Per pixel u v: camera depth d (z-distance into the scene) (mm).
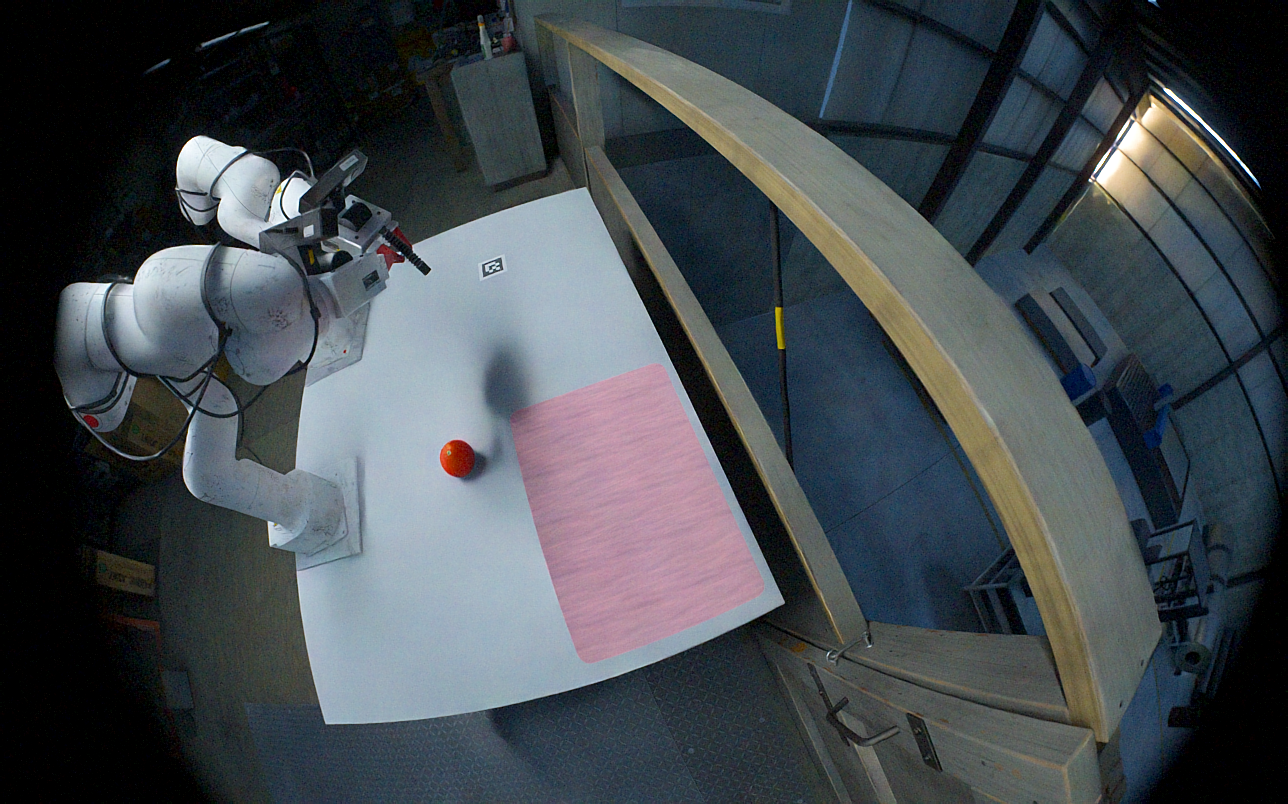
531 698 371
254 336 180
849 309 5921
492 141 1783
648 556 471
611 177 1195
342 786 551
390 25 3217
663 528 490
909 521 4220
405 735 741
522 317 661
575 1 1444
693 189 3224
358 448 521
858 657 474
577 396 582
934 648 360
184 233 1812
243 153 220
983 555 3929
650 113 2391
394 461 516
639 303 681
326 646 353
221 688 560
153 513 841
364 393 574
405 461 518
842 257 291
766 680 940
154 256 86
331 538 427
